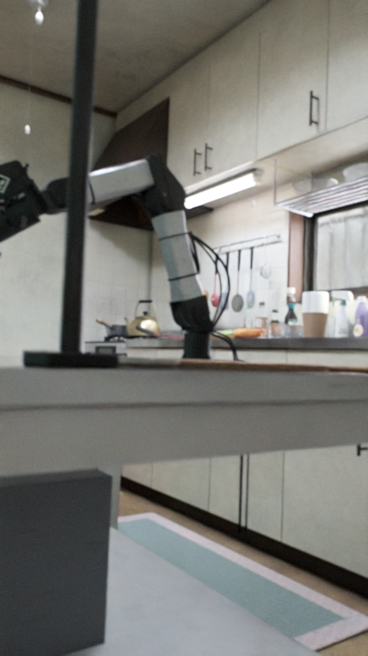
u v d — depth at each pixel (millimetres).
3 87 3246
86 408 420
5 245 3234
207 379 475
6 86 3256
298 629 1437
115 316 3644
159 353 2631
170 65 3037
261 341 2031
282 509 1912
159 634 935
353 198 2293
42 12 2609
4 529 809
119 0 2499
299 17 2271
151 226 3705
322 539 1757
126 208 3702
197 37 2763
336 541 1711
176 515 2464
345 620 1498
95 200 1110
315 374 554
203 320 1207
